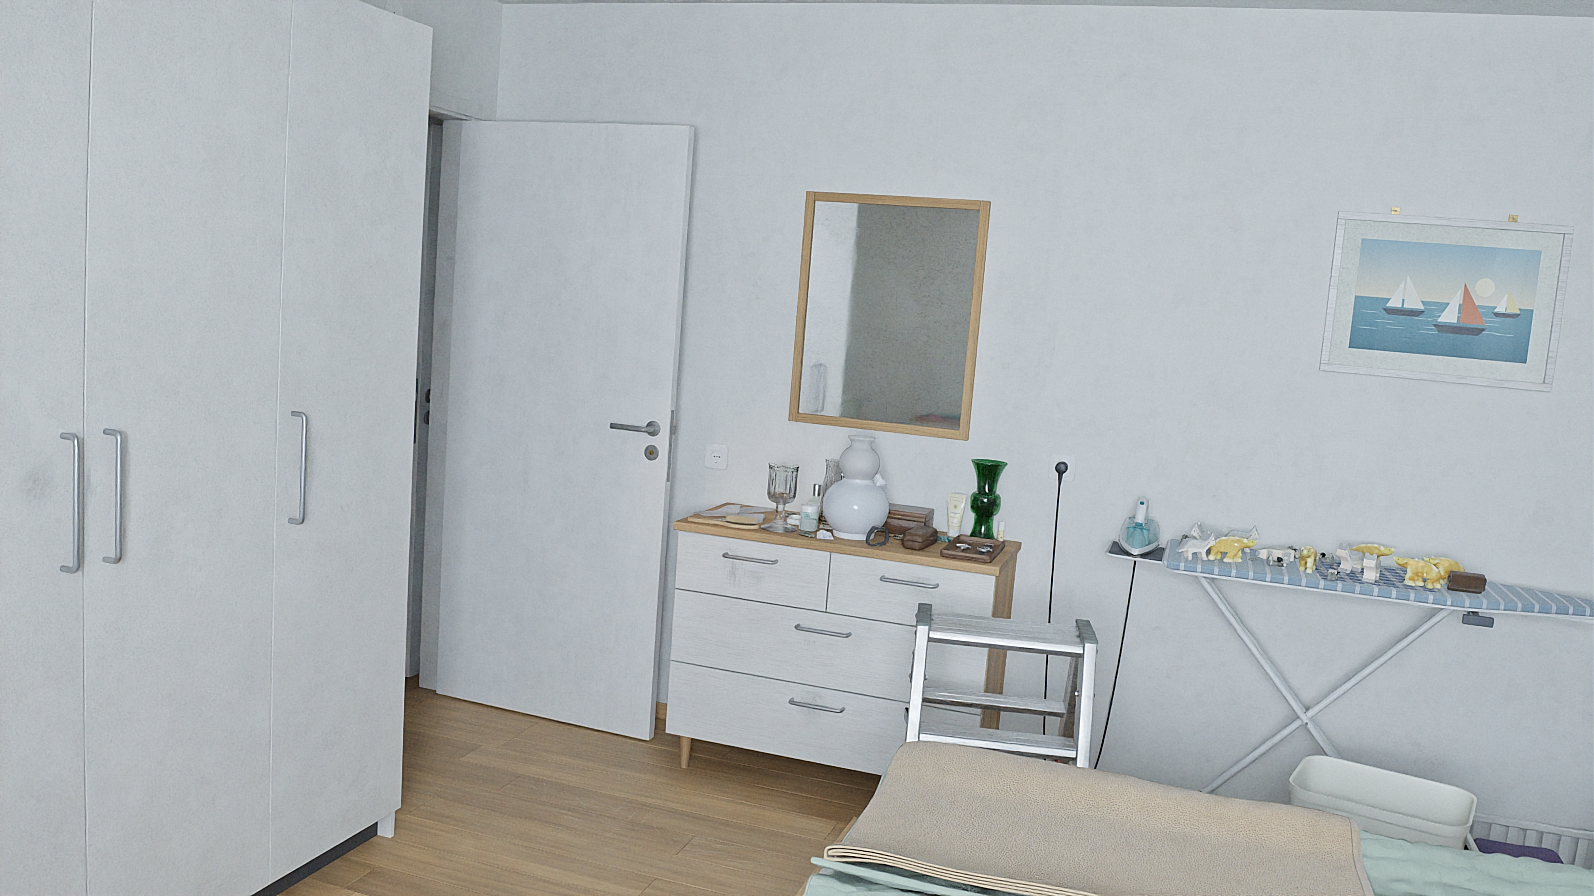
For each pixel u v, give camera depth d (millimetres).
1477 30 3359
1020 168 3791
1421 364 3479
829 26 3937
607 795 3654
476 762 3817
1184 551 3404
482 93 4244
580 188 4011
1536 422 3404
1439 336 3456
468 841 3277
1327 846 2126
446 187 4237
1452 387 3465
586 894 3046
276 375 2632
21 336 2033
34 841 2159
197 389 2423
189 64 2304
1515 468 3432
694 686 3821
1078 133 3727
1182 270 3669
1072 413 3810
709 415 4191
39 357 2071
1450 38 3383
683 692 3835
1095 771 2337
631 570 4069
